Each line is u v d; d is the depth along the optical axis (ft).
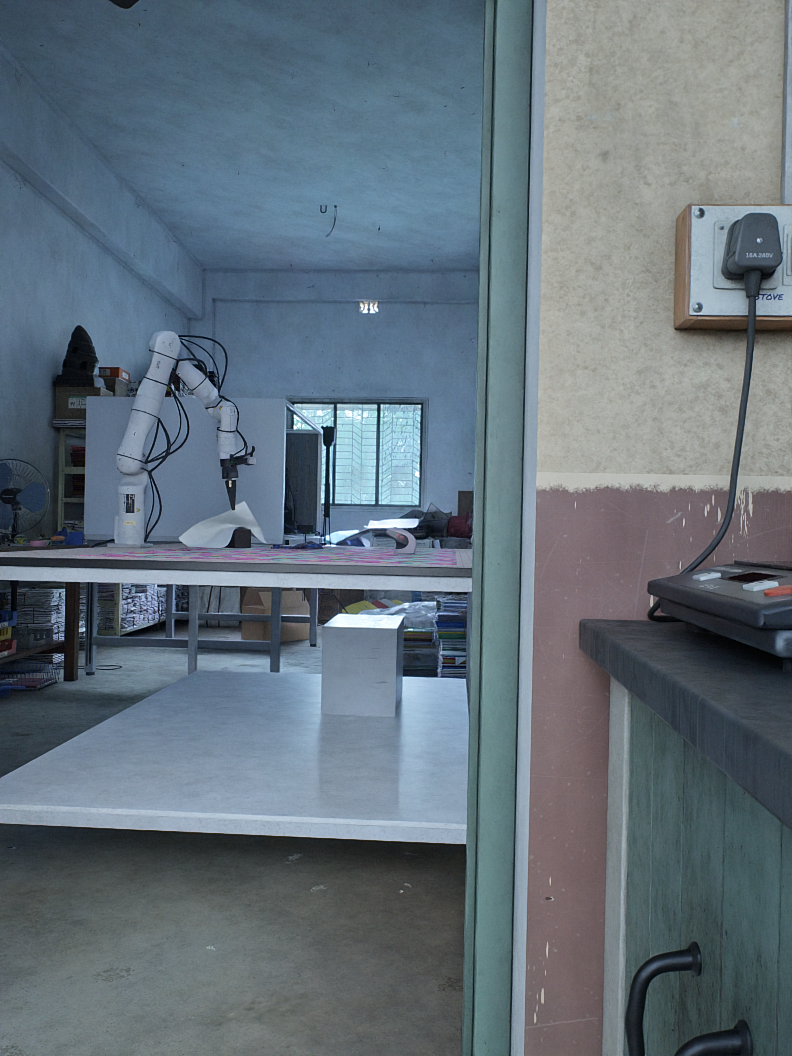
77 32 15.919
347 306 30.452
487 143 3.497
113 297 23.655
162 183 22.899
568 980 2.914
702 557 2.678
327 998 5.276
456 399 30.261
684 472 2.892
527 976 2.921
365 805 6.654
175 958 5.723
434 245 27.428
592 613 2.908
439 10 15.007
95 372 20.205
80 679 15.784
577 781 2.912
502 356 3.381
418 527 27.693
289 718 9.612
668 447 2.894
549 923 2.917
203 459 16.028
